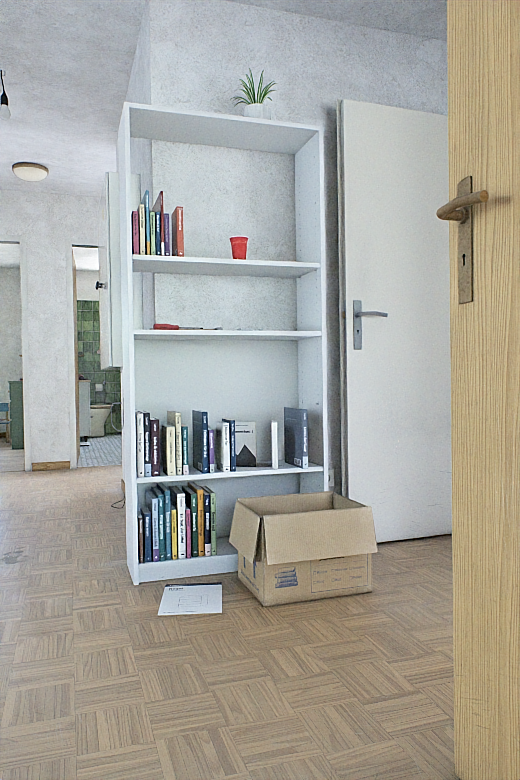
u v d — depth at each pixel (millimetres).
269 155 2700
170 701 1429
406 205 2779
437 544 2734
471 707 1084
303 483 2700
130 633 1819
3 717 1372
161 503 2290
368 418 2725
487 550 1029
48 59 3082
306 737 1276
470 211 1050
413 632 1794
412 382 2802
